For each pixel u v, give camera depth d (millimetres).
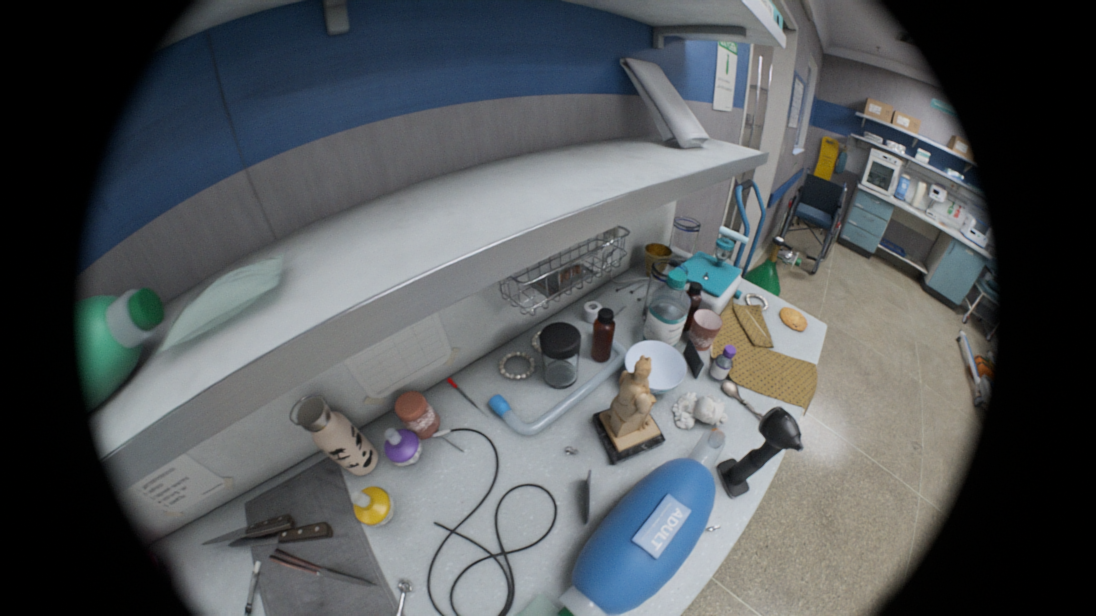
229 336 155
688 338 644
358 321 165
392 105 316
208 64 144
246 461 366
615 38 456
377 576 310
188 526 281
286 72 211
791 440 269
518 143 467
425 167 392
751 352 601
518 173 374
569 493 422
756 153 556
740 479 365
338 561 318
